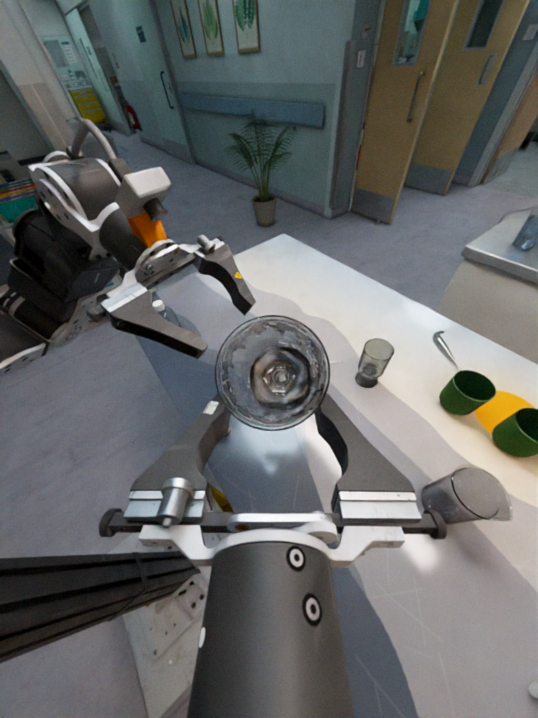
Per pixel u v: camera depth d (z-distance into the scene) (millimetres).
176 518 116
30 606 252
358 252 2451
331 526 109
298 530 111
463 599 394
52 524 1183
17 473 1348
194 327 834
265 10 2314
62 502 1240
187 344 235
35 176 228
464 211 2801
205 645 86
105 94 6827
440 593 400
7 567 245
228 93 3221
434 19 1741
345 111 2237
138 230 223
